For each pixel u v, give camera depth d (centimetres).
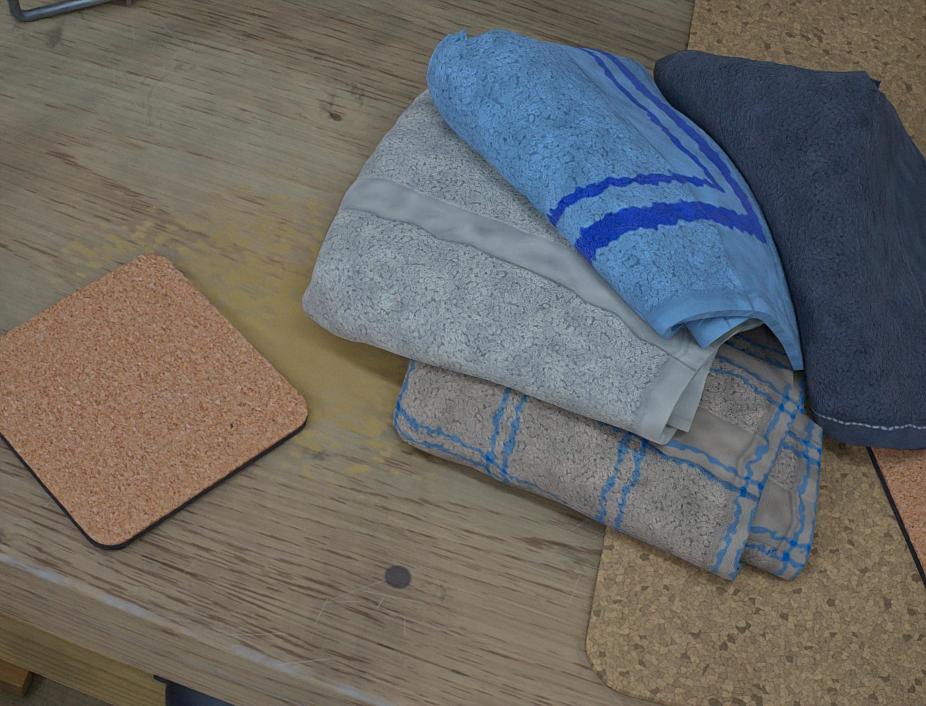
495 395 59.4
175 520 58.4
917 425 63.1
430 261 59.6
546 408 59.4
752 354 64.0
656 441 57.3
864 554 61.9
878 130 63.1
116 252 64.9
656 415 56.9
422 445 60.4
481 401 59.3
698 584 60.0
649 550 60.5
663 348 58.4
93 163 67.4
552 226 61.1
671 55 70.8
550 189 59.3
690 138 64.2
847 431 62.5
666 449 59.3
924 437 63.1
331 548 58.8
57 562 56.6
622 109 63.0
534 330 58.1
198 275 64.9
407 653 56.9
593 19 77.6
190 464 59.1
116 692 70.7
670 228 58.5
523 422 59.1
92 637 58.7
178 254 65.3
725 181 62.9
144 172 67.5
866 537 62.4
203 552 57.8
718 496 58.7
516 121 60.1
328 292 60.4
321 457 61.0
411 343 59.2
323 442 61.3
